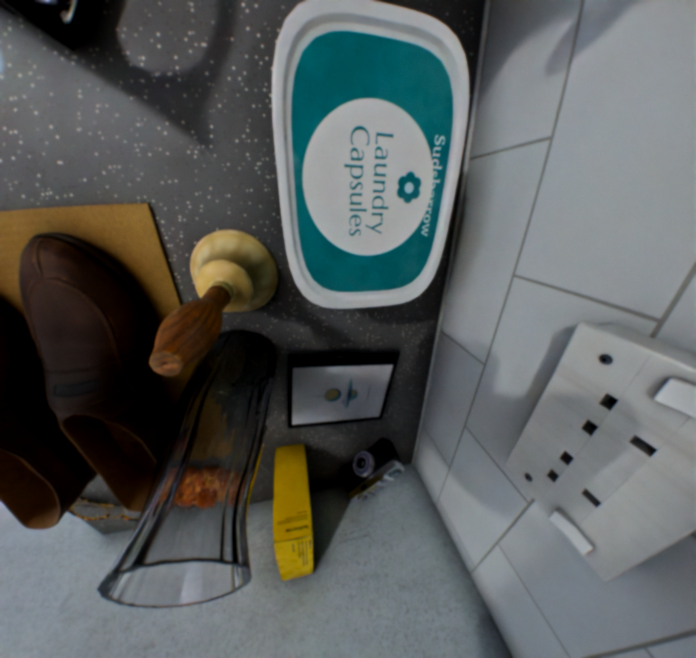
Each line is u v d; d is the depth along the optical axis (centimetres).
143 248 19.4
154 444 22.8
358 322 28.6
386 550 35.7
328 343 29.1
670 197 10.1
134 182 17.3
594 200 13.2
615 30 10.3
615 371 11.7
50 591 30.0
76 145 15.3
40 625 26.6
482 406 25.9
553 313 16.8
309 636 27.7
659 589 11.9
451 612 29.1
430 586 31.6
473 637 26.9
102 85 14.2
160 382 24.8
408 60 11.3
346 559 34.9
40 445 20.6
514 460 19.2
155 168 17.3
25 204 16.0
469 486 30.2
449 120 13.1
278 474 32.1
